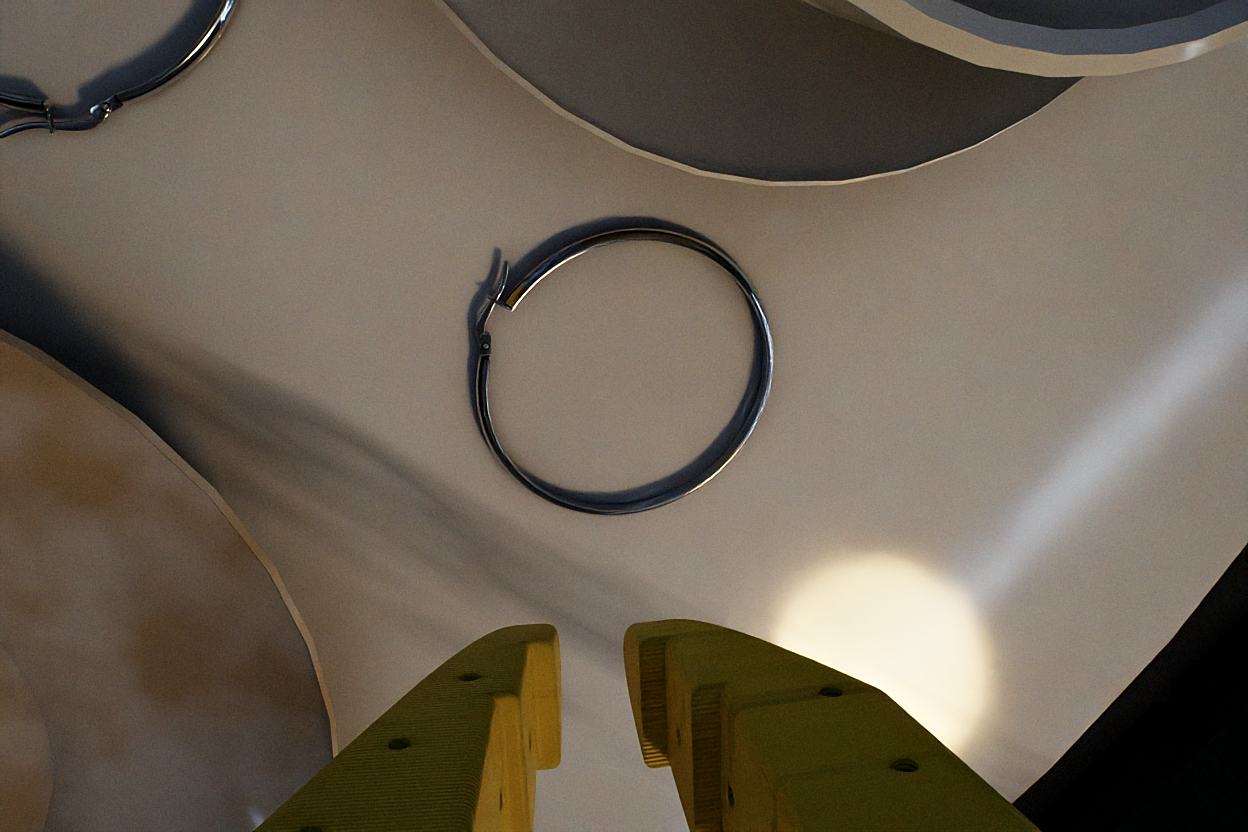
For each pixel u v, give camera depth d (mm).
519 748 77
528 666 85
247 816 172
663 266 170
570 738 203
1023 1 110
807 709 71
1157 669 1344
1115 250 192
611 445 180
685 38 144
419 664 187
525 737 79
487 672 79
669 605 197
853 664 215
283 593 154
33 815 173
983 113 155
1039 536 215
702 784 78
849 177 151
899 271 182
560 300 168
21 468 142
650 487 186
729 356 179
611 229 165
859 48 151
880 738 67
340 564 175
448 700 75
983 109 155
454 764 67
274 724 165
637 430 180
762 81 148
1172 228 193
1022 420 202
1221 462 220
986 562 213
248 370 159
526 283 162
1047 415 203
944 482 203
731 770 74
